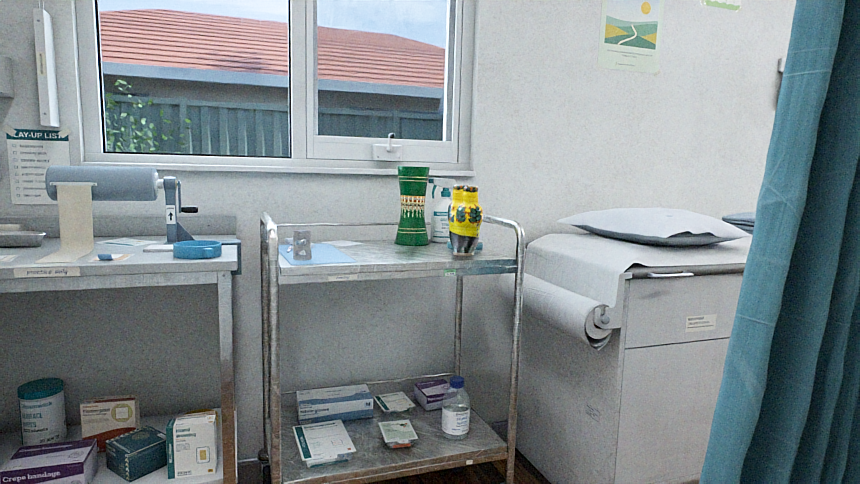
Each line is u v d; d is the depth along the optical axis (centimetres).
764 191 95.5
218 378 177.5
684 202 233.1
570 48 204.3
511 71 197.5
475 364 209.4
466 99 197.3
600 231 187.4
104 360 165.4
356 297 189.5
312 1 175.3
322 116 181.9
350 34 181.2
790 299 100.0
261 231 167.8
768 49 237.1
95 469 137.9
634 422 161.6
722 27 227.0
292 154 179.5
